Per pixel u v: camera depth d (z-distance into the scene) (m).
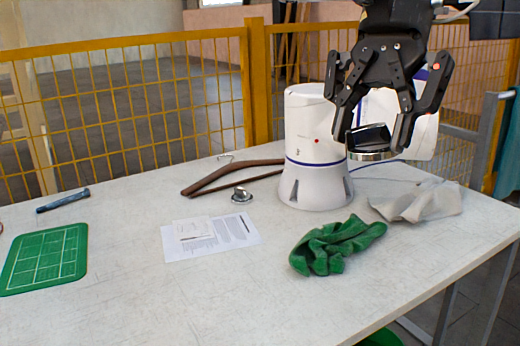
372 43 0.396
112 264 0.761
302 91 0.876
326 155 0.893
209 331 0.590
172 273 0.729
